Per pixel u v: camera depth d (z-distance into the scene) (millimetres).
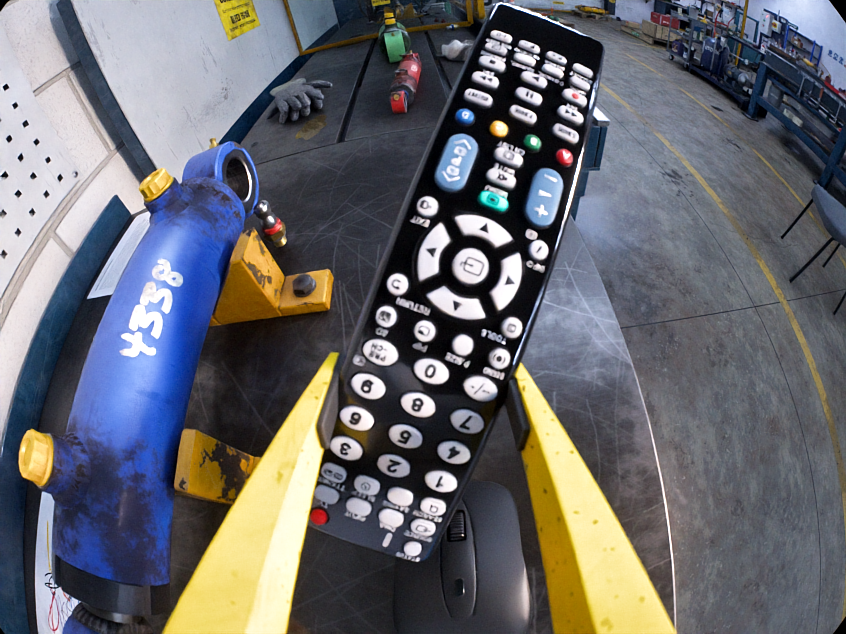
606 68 2819
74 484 89
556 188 95
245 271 209
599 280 232
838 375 778
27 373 226
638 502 149
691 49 2915
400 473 97
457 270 95
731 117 2167
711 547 672
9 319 220
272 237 284
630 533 140
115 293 154
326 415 86
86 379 121
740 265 1226
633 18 5397
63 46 207
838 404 714
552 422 80
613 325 211
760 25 1474
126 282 157
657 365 1067
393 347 98
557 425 79
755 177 1597
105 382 123
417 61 641
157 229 181
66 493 84
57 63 212
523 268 97
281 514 56
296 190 351
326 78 792
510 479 171
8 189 190
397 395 98
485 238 96
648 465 159
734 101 2457
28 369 228
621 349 201
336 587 148
